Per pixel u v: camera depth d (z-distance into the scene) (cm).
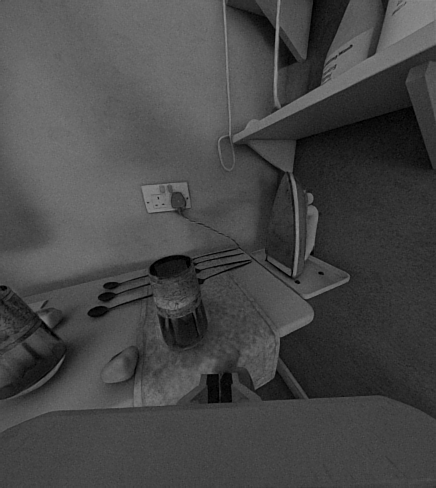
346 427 6.6
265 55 47.1
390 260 36.8
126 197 47.4
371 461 5.3
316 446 5.9
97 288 43.0
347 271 46.5
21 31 30.6
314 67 43.2
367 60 18.4
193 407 8.0
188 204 54.2
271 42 46.5
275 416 7.2
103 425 7.1
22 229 41.3
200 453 5.8
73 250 47.3
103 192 44.8
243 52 44.8
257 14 42.9
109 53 35.7
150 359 24.6
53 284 48.7
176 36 38.7
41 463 5.6
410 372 37.8
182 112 44.7
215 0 38.9
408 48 15.6
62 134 37.7
